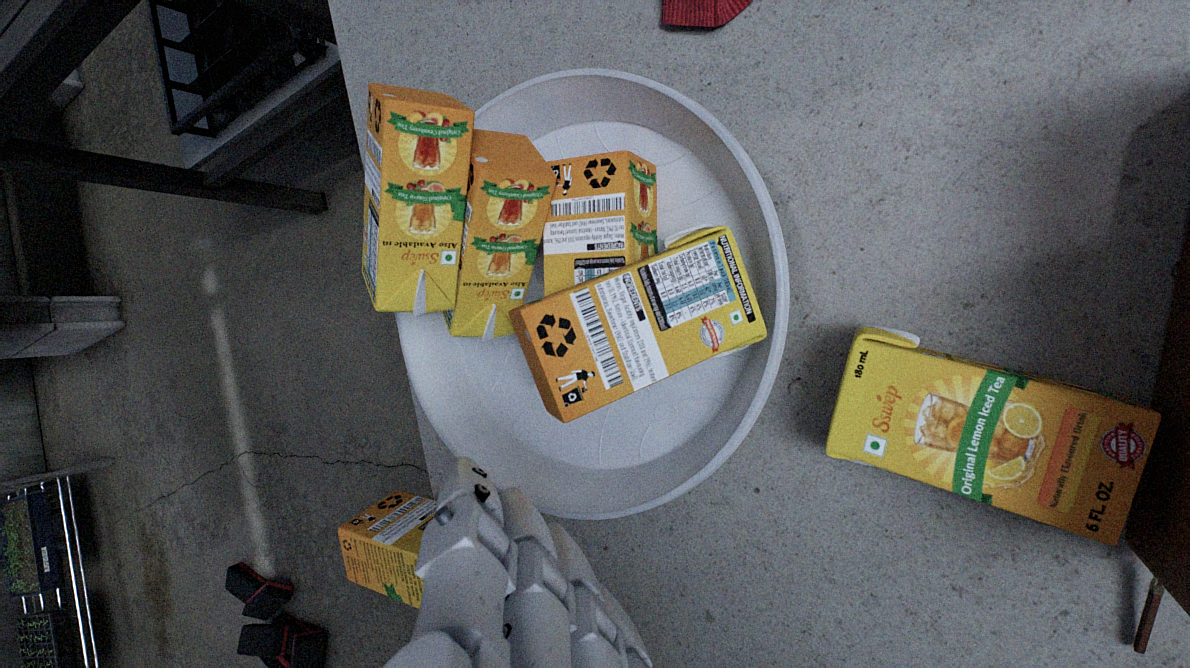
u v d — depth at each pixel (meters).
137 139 1.968
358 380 1.498
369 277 0.304
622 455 0.344
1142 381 0.238
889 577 0.283
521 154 0.302
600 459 0.351
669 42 0.328
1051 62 0.249
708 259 0.260
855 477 0.289
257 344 1.690
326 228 1.541
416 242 0.285
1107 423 0.211
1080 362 0.247
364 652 1.513
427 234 0.286
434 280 0.299
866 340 0.250
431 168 0.273
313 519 1.594
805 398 0.299
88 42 0.788
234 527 1.765
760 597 0.312
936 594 0.274
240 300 1.723
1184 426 0.204
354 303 1.498
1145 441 0.207
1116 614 0.243
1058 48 0.248
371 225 0.293
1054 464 0.219
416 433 1.409
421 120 0.261
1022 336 0.256
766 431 0.308
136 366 2.007
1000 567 0.262
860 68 0.283
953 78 0.266
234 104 1.166
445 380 0.386
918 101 0.272
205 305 1.807
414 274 0.291
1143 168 0.236
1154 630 0.238
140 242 1.975
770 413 0.307
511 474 0.354
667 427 0.330
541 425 0.370
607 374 0.245
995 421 0.227
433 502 0.401
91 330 1.971
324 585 1.580
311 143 1.559
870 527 0.286
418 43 0.415
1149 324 0.236
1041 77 0.251
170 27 1.275
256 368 1.695
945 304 0.269
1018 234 0.256
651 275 0.252
